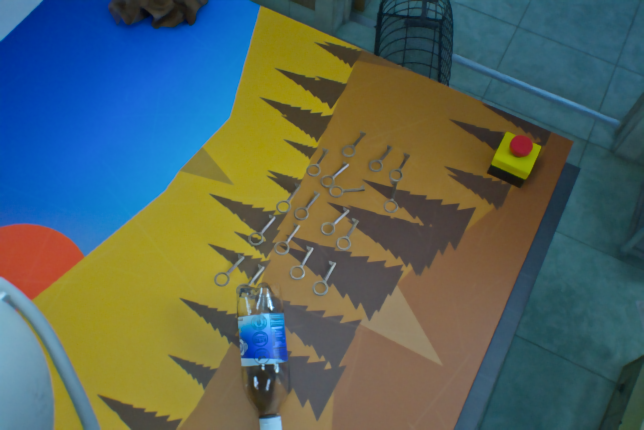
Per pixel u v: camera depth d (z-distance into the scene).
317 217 1.164
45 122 1.234
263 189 1.186
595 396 1.905
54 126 1.230
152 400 1.002
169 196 1.171
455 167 1.227
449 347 1.063
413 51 2.489
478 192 1.204
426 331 1.074
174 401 1.003
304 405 1.009
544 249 1.158
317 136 1.246
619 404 1.816
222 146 1.226
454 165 1.229
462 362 1.052
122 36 1.341
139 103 1.264
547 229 1.177
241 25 1.370
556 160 1.245
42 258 1.104
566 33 2.576
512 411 1.874
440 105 1.294
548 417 1.871
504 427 1.852
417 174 1.216
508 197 1.201
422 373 1.041
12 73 1.284
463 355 1.057
